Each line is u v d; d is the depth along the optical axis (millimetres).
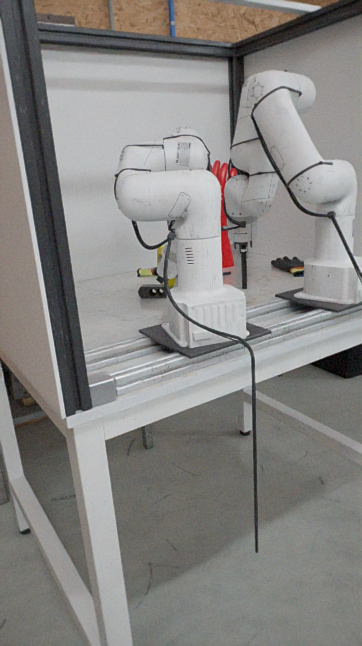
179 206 760
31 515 1326
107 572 780
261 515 1581
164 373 752
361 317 991
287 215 1613
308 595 1278
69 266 610
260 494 1682
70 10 1933
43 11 1884
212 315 779
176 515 1607
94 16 1986
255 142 1032
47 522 1295
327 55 1343
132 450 2002
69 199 1440
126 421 729
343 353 2479
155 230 1629
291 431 2063
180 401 779
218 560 1411
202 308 770
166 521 1583
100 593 782
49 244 591
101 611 799
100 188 1486
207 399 812
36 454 2021
